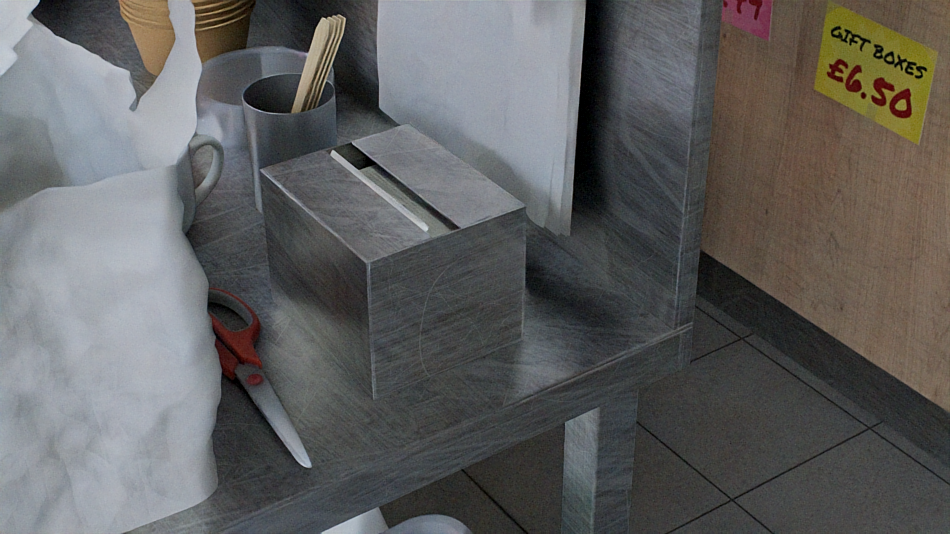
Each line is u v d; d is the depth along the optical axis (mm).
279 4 1415
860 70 2143
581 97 1031
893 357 2275
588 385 998
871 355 2316
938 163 2073
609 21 976
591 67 1010
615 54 982
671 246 996
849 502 2190
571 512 1141
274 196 994
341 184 984
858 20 2116
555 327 1031
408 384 971
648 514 2169
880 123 2142
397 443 924
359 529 1421
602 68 999
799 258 2389
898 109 2104
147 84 1366
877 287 2256
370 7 1258
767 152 2374
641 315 1043
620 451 1098
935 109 2047
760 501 2193
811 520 2157
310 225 956
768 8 2265
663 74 945
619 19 966
